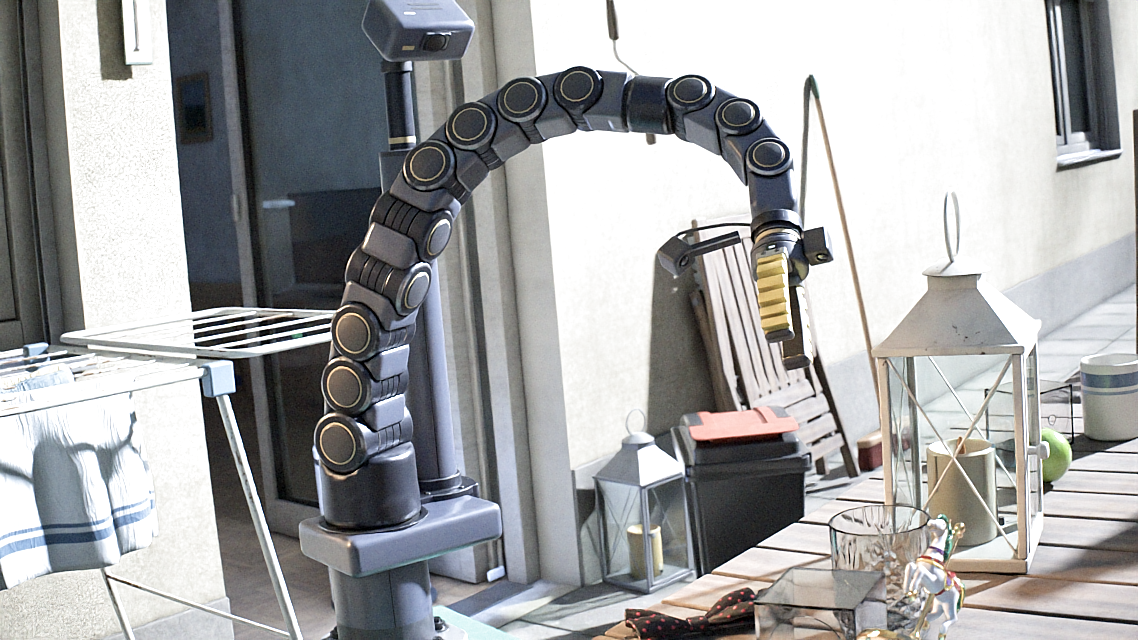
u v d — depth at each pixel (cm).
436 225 121.2
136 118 228.4
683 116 118.4
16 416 150.0
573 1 332.0
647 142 318.4
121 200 224.8
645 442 316.9
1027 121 612.2
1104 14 758.5
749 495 265.6
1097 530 114.5
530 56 319.5
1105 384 145.6
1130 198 769.3
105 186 222.4
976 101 556.8
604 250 335.9
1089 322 640.6
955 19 543.1
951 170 528.0
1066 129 708.0
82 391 157.2
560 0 327.8
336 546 120.0
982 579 106.1
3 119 220.8
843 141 448.9
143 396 225.5
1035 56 629.4
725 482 265.3
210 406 623.1
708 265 359.9
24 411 142.3
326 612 312.2
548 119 122.2
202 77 683.0
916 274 493.1
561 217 322.8
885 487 111.4
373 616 121.1
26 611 202.7
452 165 121.7
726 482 265.3
